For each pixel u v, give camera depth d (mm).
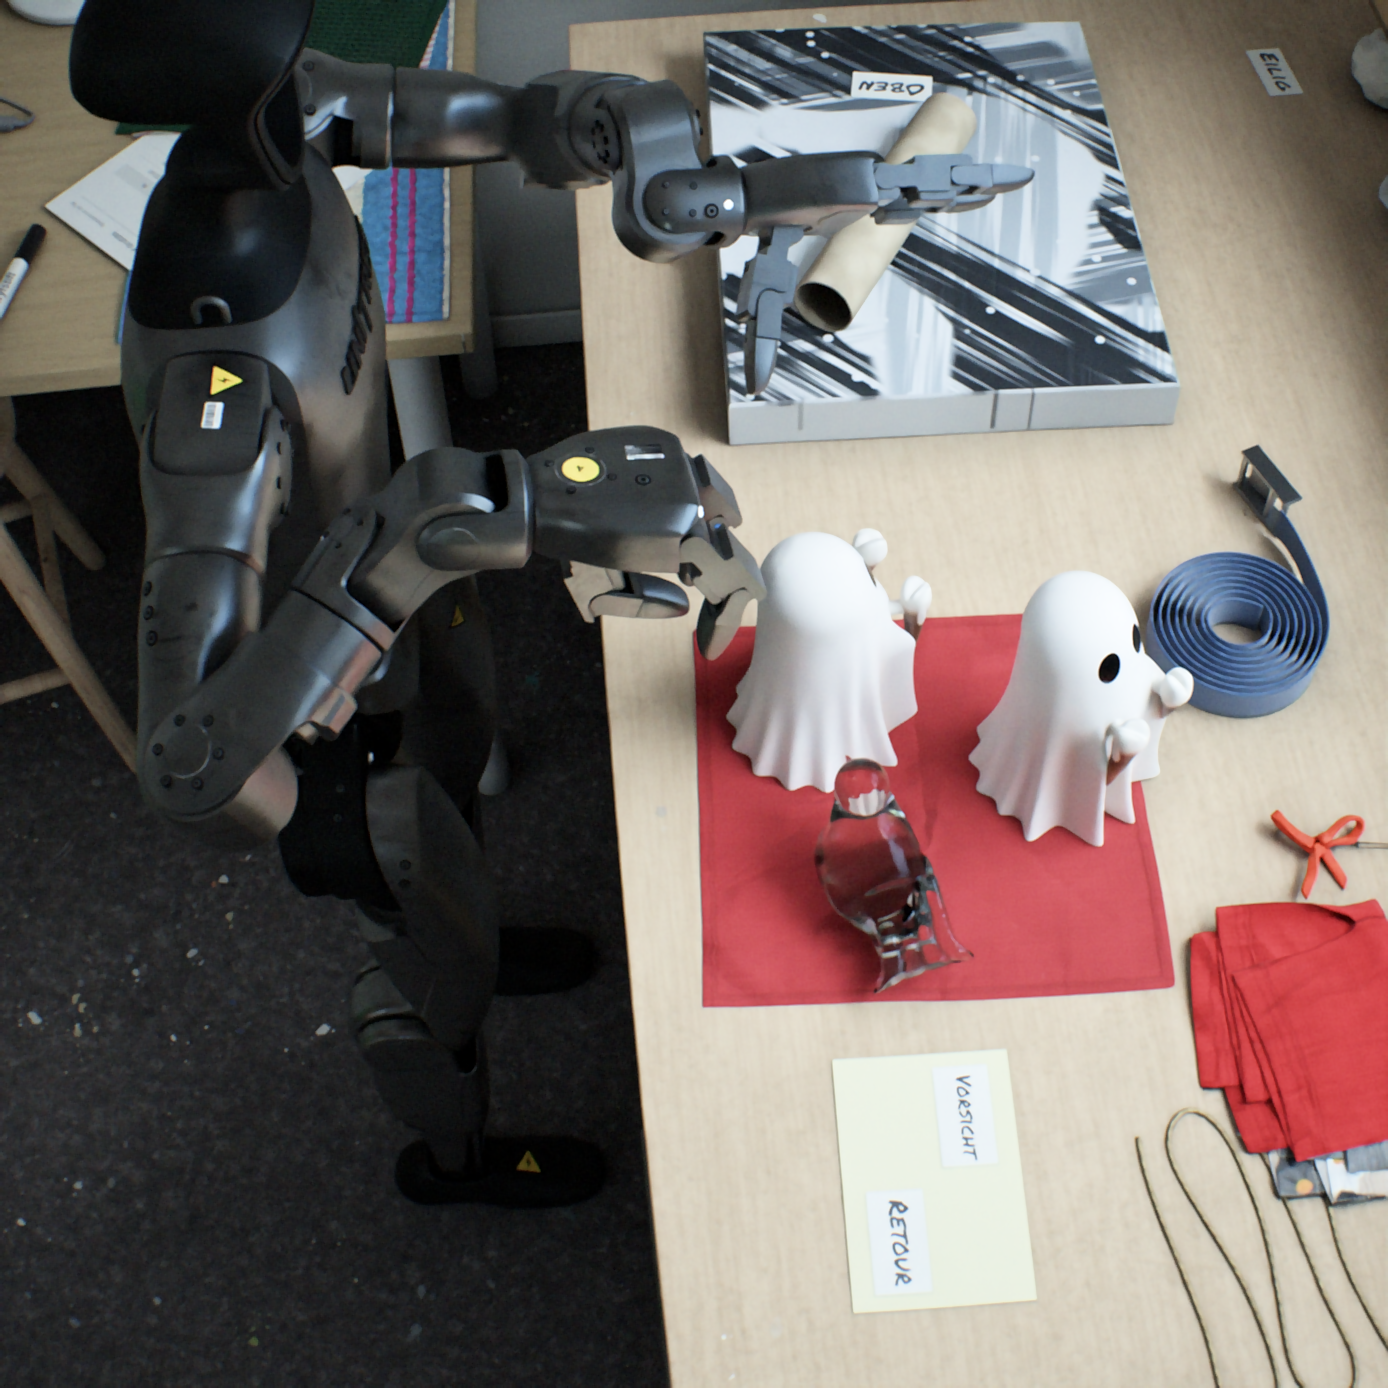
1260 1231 1078
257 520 1089
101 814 2214
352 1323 1869
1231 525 1389
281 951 2123
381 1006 1661
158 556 1065
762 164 1206
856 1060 1137
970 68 1618
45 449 2545
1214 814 1248
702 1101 1119
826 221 1223
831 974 1171
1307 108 1670
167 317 1132
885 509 1387
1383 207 1598
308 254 1182
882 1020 1155
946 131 1506
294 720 1009
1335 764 1273
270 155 1083
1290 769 1269
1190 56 1705
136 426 1161
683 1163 1095
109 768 2253
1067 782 1210
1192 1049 1148
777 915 1194
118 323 1665
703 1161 1096
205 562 1057
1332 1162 1097
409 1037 1656
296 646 1022
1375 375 1482
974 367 1415
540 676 2361
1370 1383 1021
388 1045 1660
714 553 1070
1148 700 1182
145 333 1133
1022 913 1200
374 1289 1893
